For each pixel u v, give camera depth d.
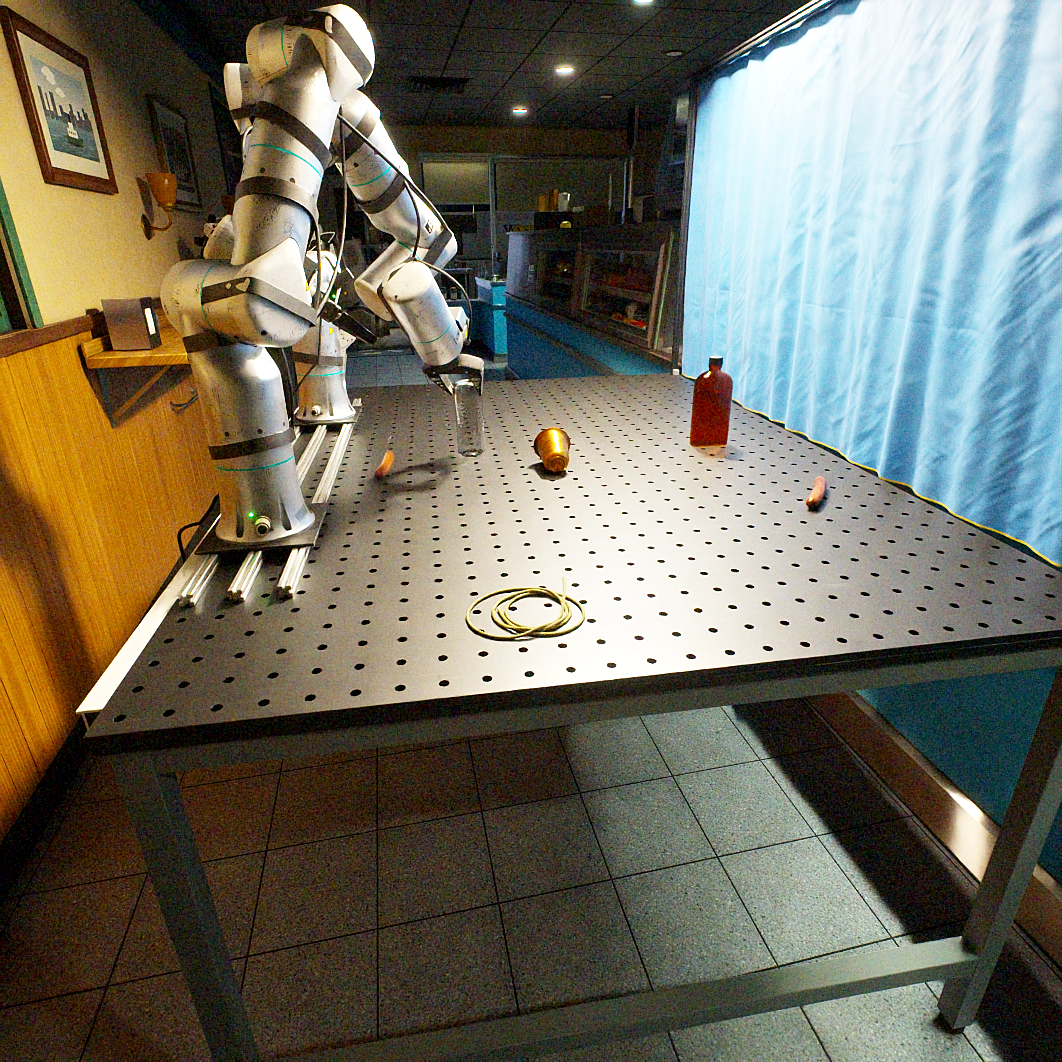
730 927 1.425
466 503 1.284
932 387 1.239
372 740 0.761
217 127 4.446
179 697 0.747
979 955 1.139
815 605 0.913
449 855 1.602
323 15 0.919
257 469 1.035
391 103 6.910
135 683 0.772
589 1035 1.048
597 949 1.385
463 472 1.456
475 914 1.461
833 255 1.496
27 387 1.817
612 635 0.851
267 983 1.331
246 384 0.986
